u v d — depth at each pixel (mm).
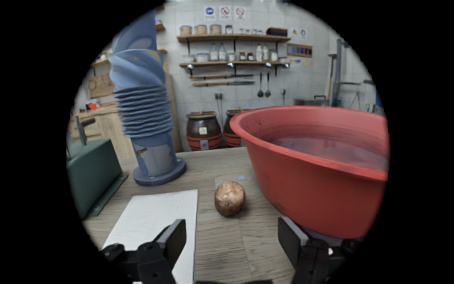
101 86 1670
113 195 230
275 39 1694
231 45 1776
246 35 1576
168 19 1534
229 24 1664
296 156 95
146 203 211
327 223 132
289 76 2037
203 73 1875
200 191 238
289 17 1687
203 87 1949
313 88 2156
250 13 1629
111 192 233
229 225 175
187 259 135
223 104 2080
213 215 191
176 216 188
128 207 202
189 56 1624
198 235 163
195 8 1524
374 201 89
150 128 226
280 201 170
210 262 134
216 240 157
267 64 1743
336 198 107
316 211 131
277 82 2053
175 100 1965
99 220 177
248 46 1806
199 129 1644
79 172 178
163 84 247
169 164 275
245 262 132
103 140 251
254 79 1995
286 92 2130
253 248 146
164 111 240
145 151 243
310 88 2150
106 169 245
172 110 1803
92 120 375
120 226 169
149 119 220
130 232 162
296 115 338
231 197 178
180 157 336
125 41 171
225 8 1568
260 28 1725
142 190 244
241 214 190
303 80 2085
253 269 125
